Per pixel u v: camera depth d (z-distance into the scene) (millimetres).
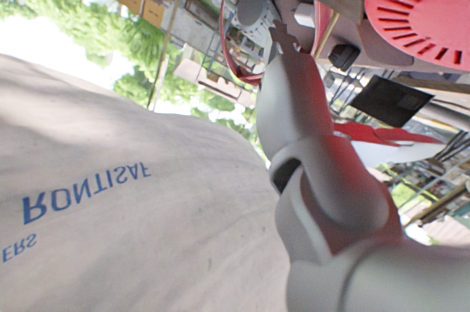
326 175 91
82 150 1227
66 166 1110
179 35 5158
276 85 131
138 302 919
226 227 1437
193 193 1502
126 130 1568
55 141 1173
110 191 1166
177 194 1393
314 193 90
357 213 81
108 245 1029
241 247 1427
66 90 1632
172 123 2491
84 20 15707
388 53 288
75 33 17061
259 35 380
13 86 1358
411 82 611
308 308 64
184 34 5197
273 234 1741
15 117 1158
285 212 102
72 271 897
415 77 639
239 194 1820
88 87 2174
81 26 16357
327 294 57
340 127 138
